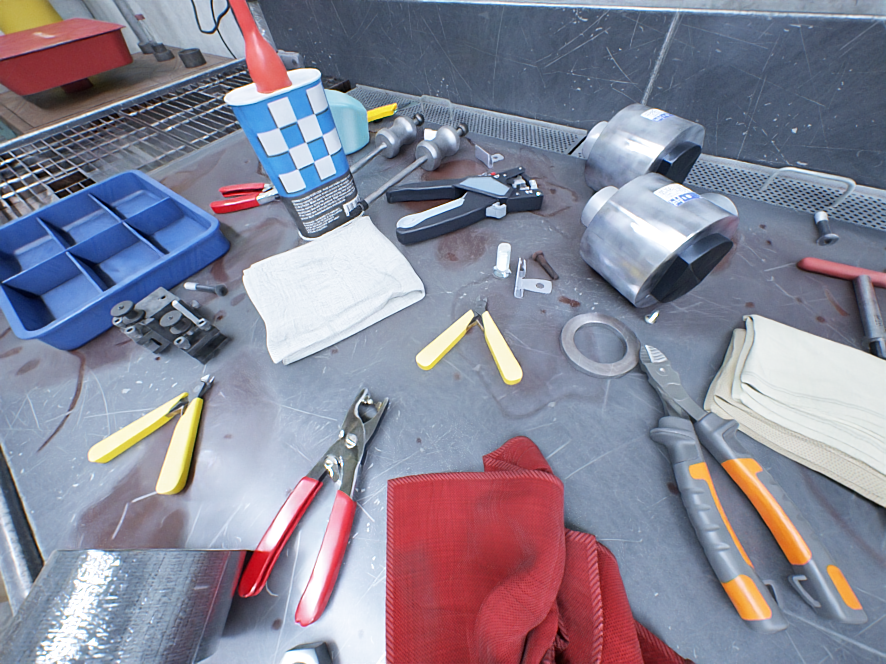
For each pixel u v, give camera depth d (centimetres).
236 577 19.3
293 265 40.0
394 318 34.4
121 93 91.9
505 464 22.8
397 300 35.1
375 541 22.6
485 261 38.4
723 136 47.6
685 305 32.2
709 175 47.6
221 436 28.1
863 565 19.7
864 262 33.5
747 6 39.8
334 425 27.9
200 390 30.2
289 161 35.4
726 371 26.3
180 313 30.2
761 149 46.1
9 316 33.8
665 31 43.9
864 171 41.7
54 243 47.9
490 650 16.0
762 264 34.5
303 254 40.9
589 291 34.3
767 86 41.7
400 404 28.5
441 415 27.6
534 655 16.0
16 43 85.0
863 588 19.1
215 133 70.4
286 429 28.0
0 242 45.3
